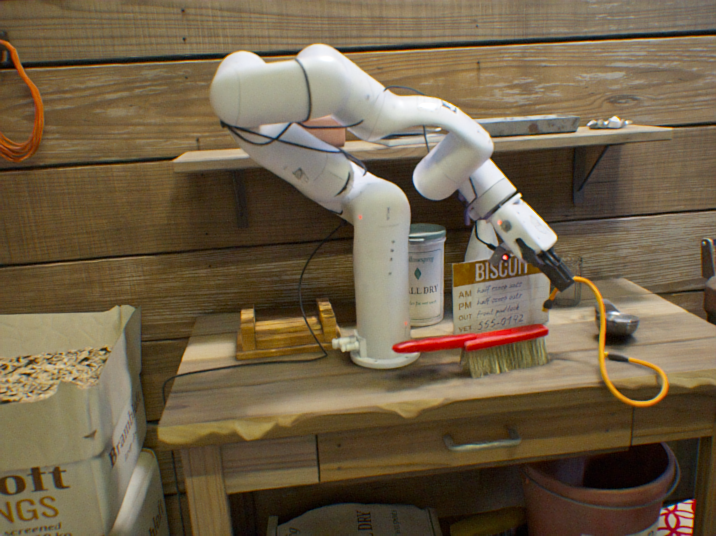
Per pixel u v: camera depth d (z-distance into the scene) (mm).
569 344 1172
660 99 1449
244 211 1390
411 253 1251
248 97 881
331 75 884
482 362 1062
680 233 1540
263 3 1297
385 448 1051
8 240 1354
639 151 1475
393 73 1362
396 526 1437
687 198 1520
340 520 1458
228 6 1290
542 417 1073
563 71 1406
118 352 1203
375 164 1408
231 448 1020
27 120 1298
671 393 1041
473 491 1658
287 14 1307
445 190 1059
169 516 1569
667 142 1478
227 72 875
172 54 1300
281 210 1409
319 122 1221
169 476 1541
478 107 1403
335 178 1022
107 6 1263
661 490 1239
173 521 1574
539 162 1452
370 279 1085
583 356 1118
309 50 930
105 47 1282
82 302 1407
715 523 1172
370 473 1060
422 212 1449
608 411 1086
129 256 1404
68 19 1261
